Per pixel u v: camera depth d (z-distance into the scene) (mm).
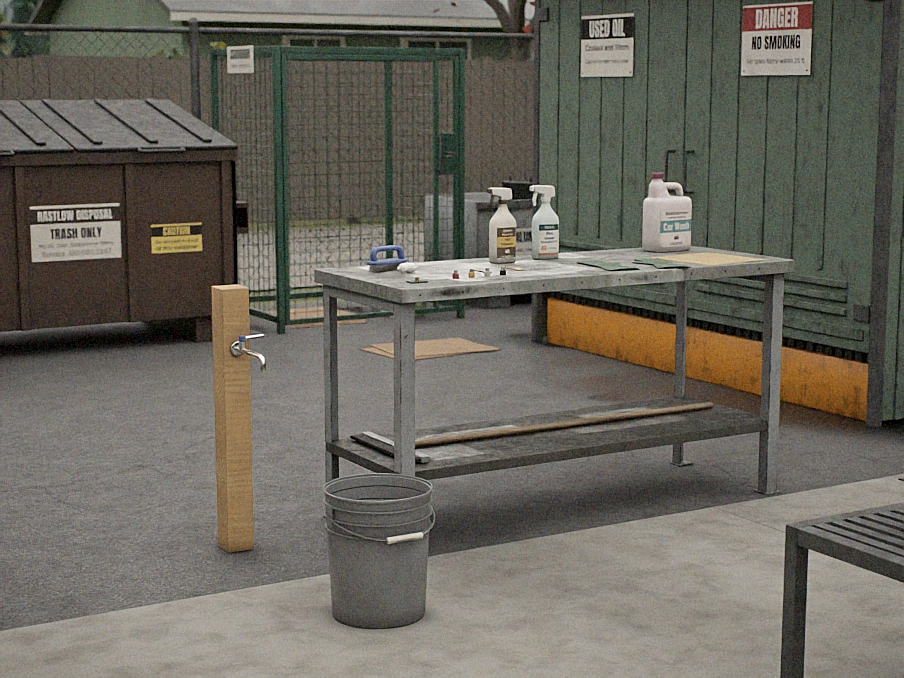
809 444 6501
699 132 7663
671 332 8070
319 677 3942
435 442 5285
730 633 4257
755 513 5450
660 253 5781
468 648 4145
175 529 5260
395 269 5282
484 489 5780
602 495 5694
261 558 4938
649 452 6361
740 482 5880
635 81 8068
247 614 4412
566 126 8633
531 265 5397
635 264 5426
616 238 8320
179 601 4523
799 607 3522
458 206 9896
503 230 5424
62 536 5179
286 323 9400
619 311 8478
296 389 7681
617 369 8218
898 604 4494
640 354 8313
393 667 4010
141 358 8555
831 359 7085
